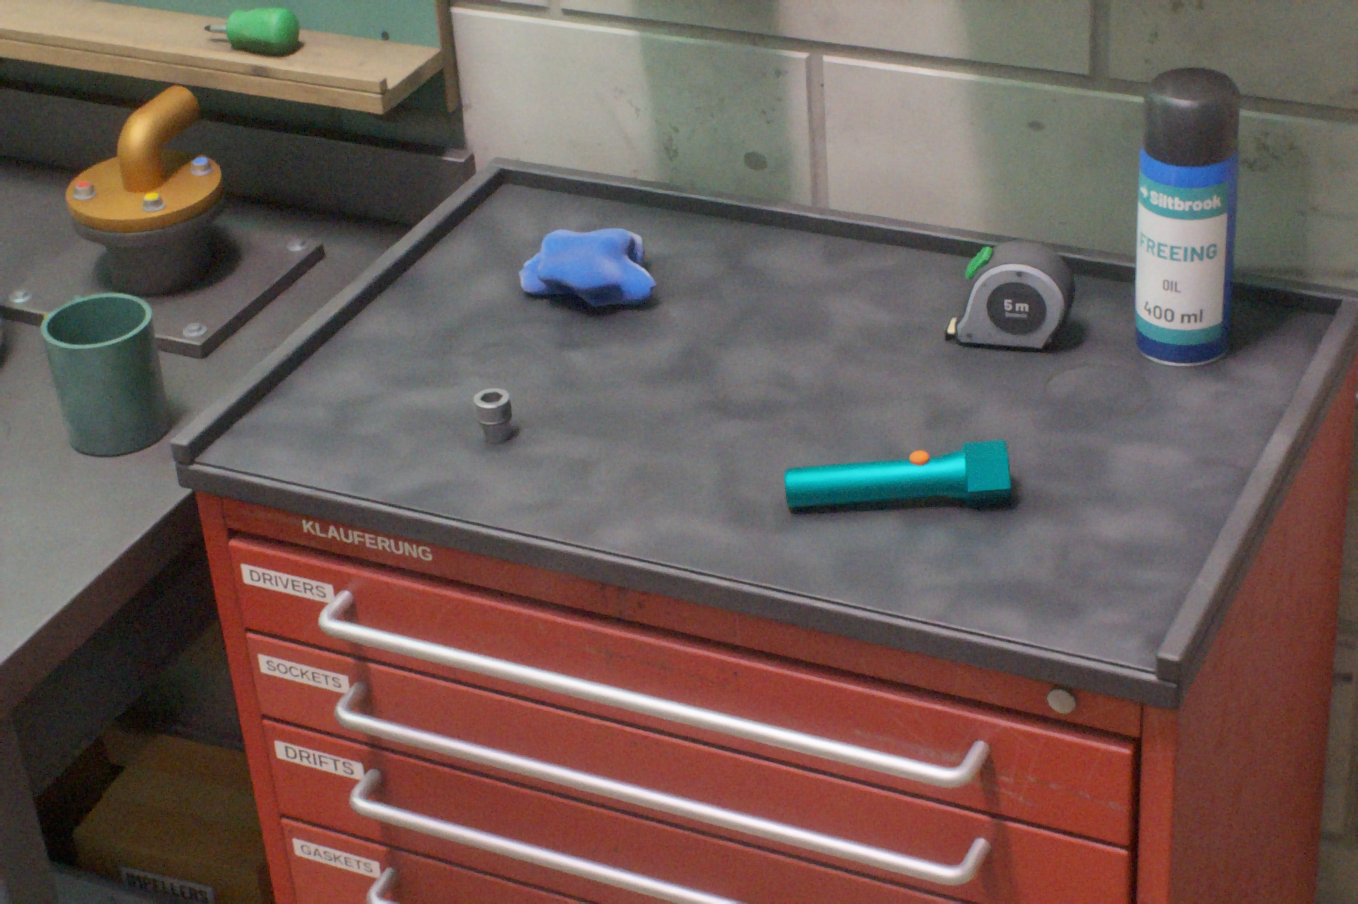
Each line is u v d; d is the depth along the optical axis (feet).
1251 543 5.399
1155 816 5.257
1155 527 5.444
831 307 6.320
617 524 5.589
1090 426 5.791
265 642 6.150
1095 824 5.311
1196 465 5.630
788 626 5.429
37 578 5.945
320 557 5.951
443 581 5.837
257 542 6.021
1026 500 5.561
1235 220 5.864
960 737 5.351
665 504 5.641
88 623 5.941
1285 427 5.643
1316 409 5.769
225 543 6.064
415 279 6.584
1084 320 6.186
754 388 6.025
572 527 5.591
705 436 5.864
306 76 6.870
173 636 6.779
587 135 7.048
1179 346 5.947
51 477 6.308
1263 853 6.251
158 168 6.885
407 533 5.726
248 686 6.290
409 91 6.916
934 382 5.994
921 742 5.405
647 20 6.791
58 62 7.234
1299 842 6.701
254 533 6.005
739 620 5.481
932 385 5.983
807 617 5.340
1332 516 6.275
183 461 5.925
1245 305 6.194
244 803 8.201
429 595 5.825
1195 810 5.426
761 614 5.391
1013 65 6.378
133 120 6.857
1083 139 6.397
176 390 6.620
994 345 6.105
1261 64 6.093
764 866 5.797
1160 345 5.968
